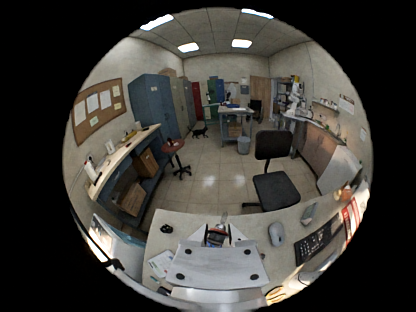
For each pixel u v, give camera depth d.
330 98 0.675
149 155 1.278
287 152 0.803
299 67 1.076
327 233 0.143
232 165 1.749
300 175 1.370
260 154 0.793
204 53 2.348
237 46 1.729
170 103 1.824
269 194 0.740
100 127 0.572
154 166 1.397
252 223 0.342
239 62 2.671
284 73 1.882
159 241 0.276
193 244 0.078
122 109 0.926
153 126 1.240
